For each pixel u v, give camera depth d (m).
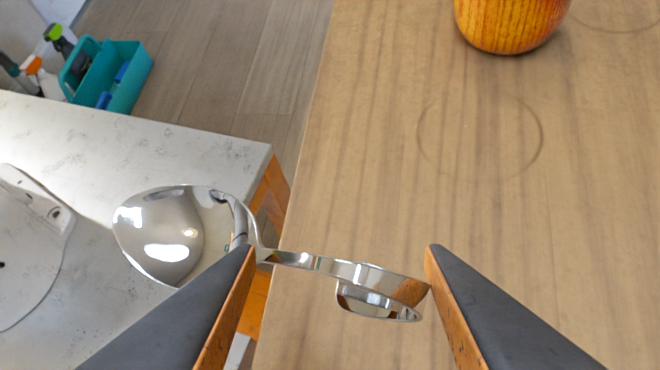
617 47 0.337
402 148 0.320
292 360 0.258
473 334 0.108
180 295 0.123
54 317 0.471
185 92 1.624
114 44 1.689
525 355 0.097
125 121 0.601
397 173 0.310
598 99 0.317
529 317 0.112
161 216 0.190
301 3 1.781
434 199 0.296
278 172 0.579
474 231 0.281
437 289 0.138
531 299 0.255
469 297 0.121
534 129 0.312
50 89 1.505
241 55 1.679
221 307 0.120
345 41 0.385
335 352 0.257
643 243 0.262
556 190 0.286
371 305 0.166
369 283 0.130
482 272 0.267
